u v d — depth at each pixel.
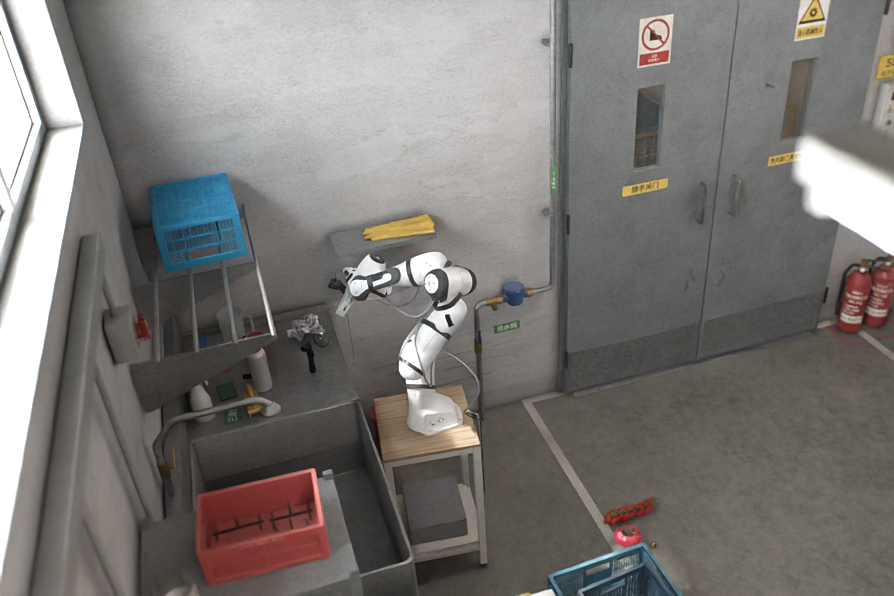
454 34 3.365
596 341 4.359
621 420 4.303
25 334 1.682
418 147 3.568
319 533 1.978
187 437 3.129
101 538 1.607
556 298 4.215
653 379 4.565
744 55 3.750
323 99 3.338
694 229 4.175
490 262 3.982
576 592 3.438
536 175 3.815
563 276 4.131
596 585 3.023
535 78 3.570
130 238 3.235
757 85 3.853
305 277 3.722
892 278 4.644
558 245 4.052
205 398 3.148
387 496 2.870
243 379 3.409
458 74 3.456
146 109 3.153
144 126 3.182
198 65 3.129
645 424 4.265
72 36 2.917
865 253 4.726
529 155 3.751
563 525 3.742
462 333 4.148
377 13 3.231
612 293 4.226
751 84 3.840
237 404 2.547
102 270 2.187
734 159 4.029
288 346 3.583
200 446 3.128
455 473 4.062
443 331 3.005
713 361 4.663
